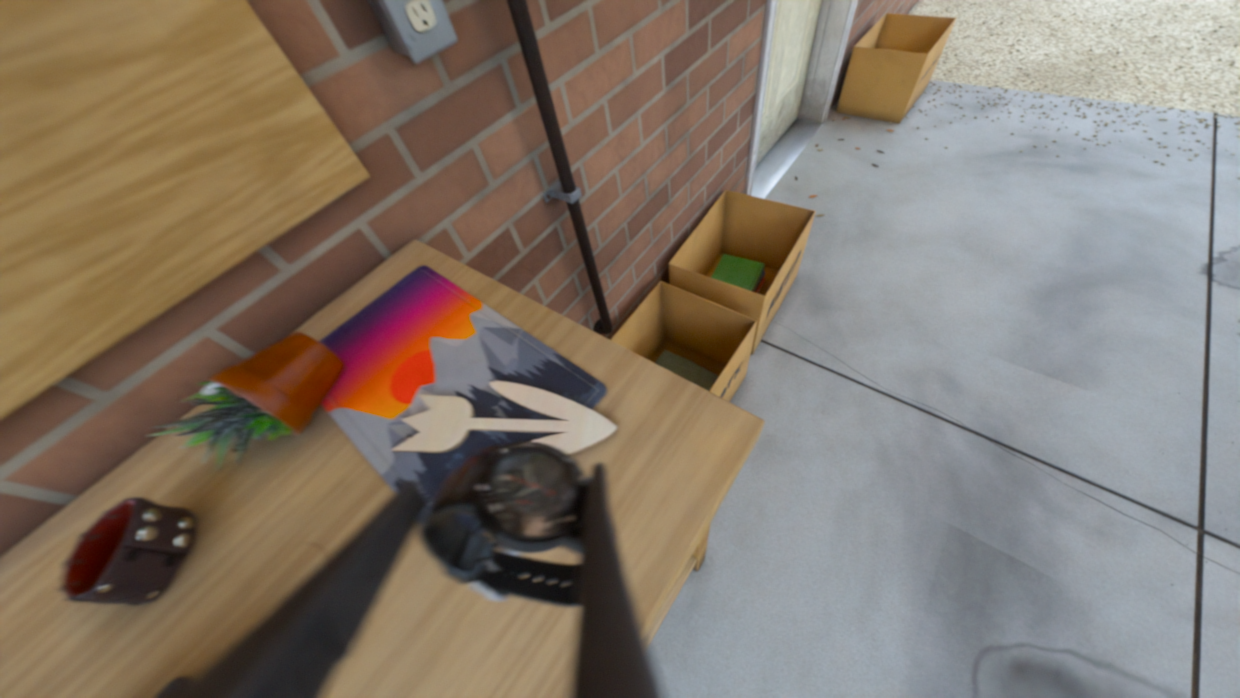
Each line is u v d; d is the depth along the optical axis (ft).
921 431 3.852
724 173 4.709
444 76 1.826
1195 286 4.284
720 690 3.010
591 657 0.286
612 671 0.276
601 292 3.336
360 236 1.829
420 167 1.912
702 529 1.057
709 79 3.598
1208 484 3.292
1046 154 5.748
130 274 1.269
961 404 3.941
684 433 1.206
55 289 1.165
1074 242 4.825
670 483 1.129
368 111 1.651
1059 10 8.013
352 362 1.555
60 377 1.243
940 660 2.929
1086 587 3.040
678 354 4.719
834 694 2.909
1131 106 6.069
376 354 1.560
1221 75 6.173
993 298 4.554
